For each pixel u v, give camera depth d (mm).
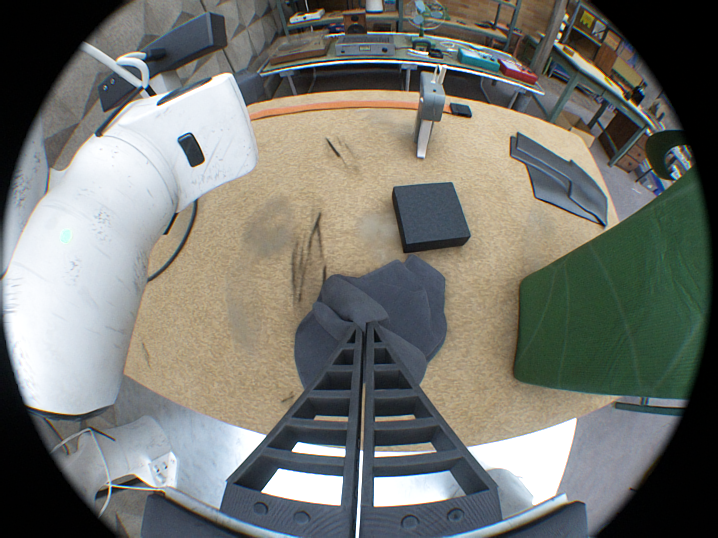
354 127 368
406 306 255
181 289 310
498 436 221
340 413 86
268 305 293
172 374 274
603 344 108
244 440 339
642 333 68
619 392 75
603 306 117
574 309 157
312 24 1114
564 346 160
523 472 271
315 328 257
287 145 368
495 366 250
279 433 66
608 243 115
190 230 336
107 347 54
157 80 86
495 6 1165
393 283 284
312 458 57
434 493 287
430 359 254
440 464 55
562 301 178
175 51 72
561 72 1472
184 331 291
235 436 342
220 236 329
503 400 236
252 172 358
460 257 292
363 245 306
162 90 95
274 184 345
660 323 53
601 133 1215
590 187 299
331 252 306
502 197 312
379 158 344
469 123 360
